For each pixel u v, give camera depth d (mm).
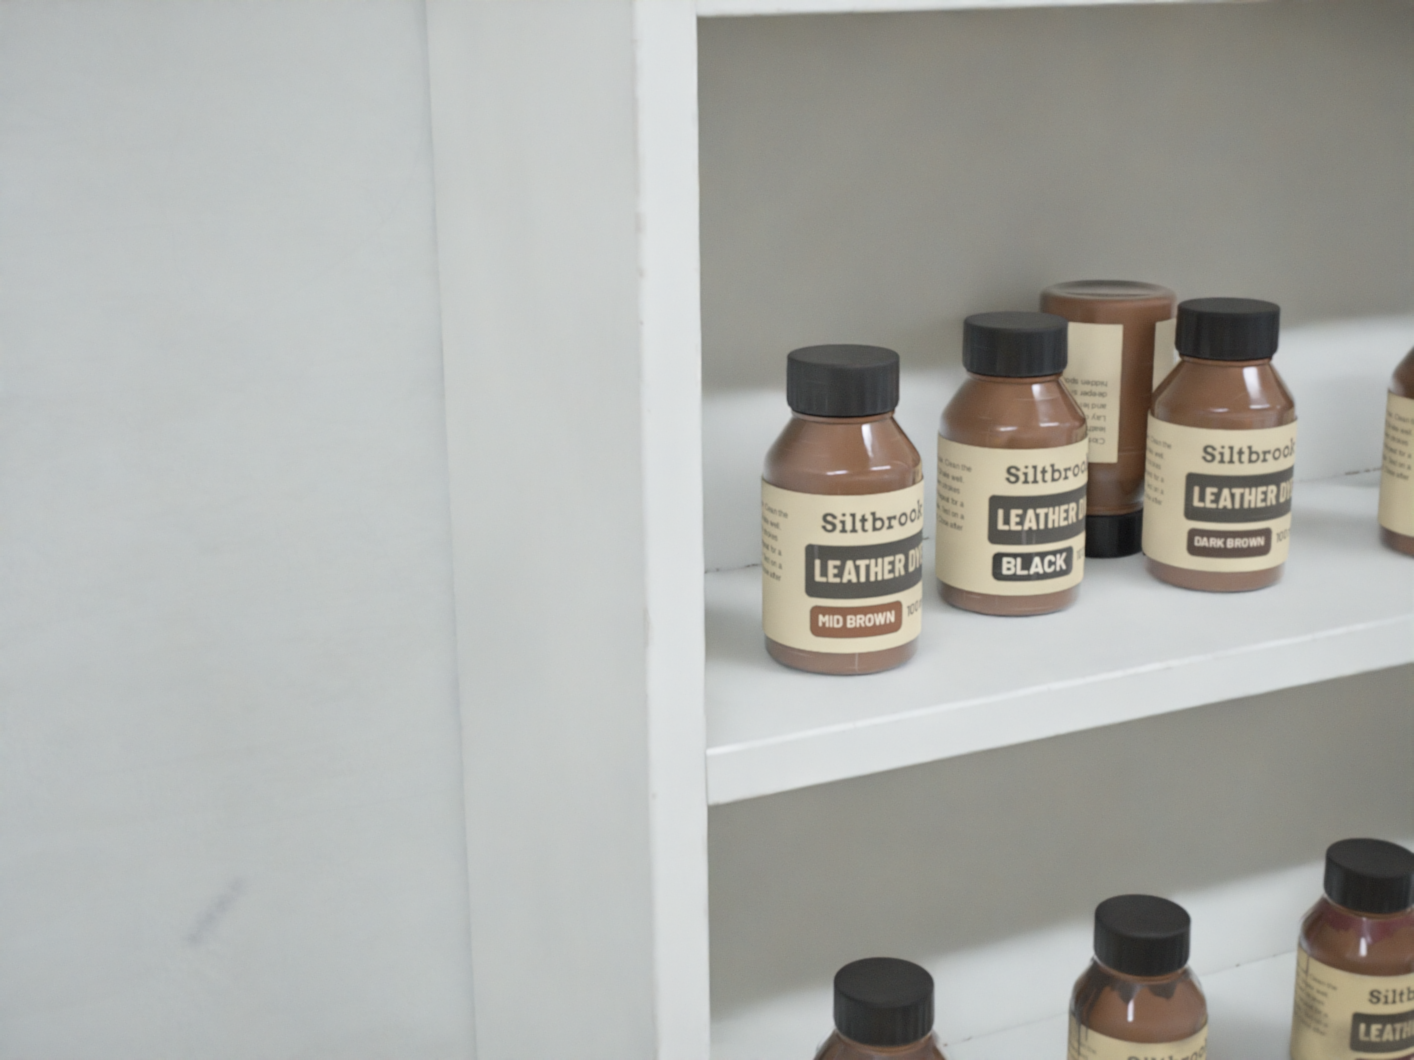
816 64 716
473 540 683
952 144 748
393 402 688
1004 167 760
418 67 664
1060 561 687
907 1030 692
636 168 523
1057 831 850
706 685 631
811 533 624
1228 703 875
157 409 654
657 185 525
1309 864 920
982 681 632
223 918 707
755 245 723
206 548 672
